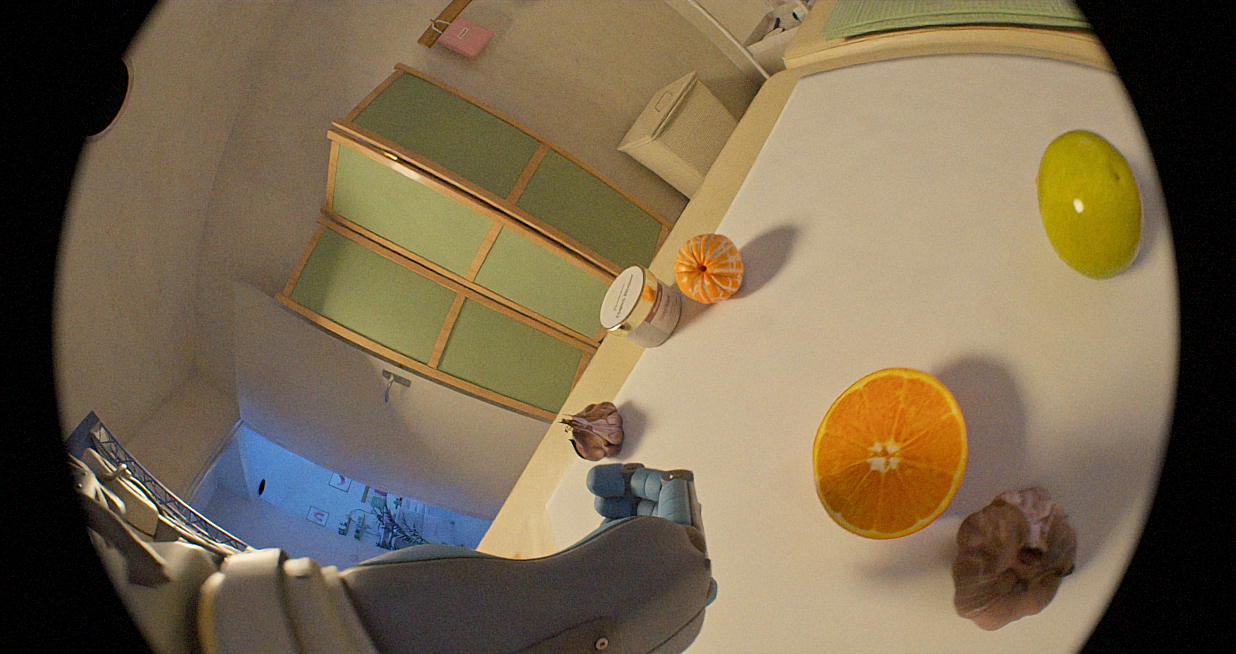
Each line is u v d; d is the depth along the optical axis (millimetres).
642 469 120
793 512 136
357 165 813
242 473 1114
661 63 1254
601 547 59
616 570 54
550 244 1146
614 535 63
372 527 4092
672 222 1627
